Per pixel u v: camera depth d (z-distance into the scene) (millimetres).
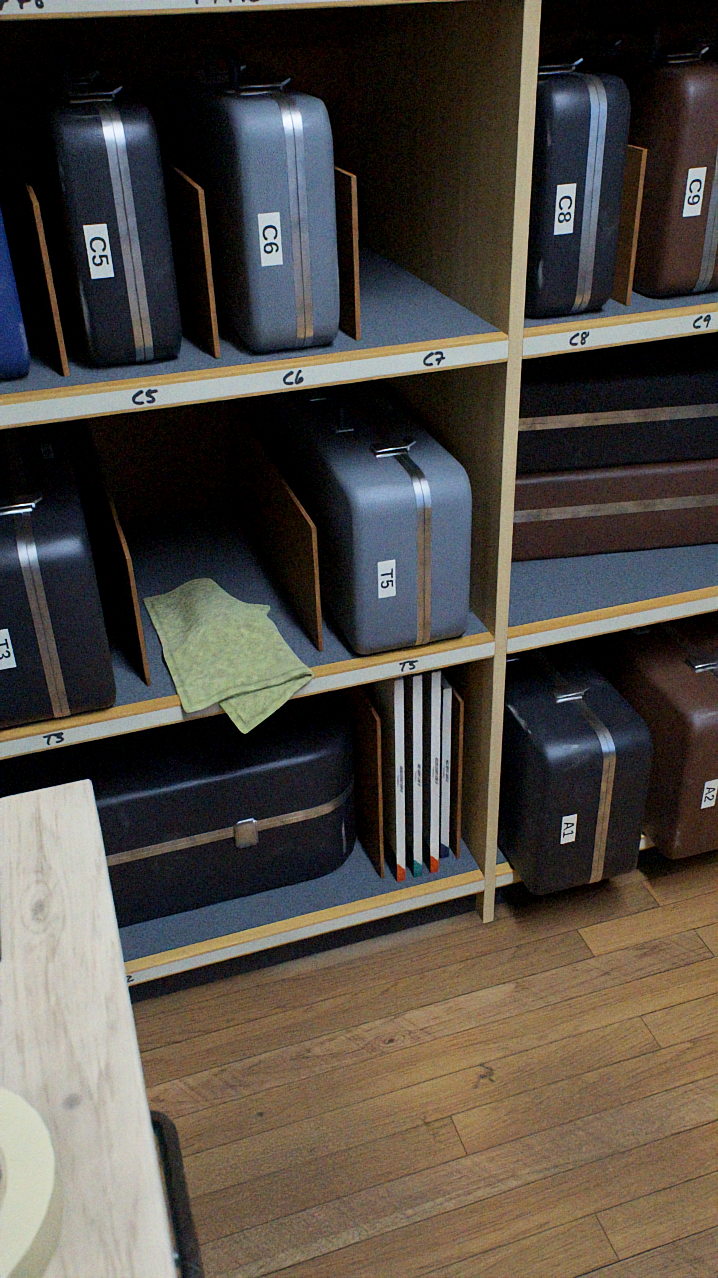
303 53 1504
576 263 1216
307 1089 1462
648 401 1498
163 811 1494
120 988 536
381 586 1323
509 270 1179
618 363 1521
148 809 1485
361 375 1179
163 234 1086
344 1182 1350
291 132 1057
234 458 1749
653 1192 1331
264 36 1479
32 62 1412
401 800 1561
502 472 1298
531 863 1573
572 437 1512
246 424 1616
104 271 1085
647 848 1780
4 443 1414
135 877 1538
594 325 1238
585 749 1474
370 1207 1322
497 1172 1356
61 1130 473
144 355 1150
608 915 1708
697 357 1531
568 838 1539
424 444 1369
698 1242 1279
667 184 1237
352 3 998
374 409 1482
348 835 1659
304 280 1131
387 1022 1549
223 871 1583
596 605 1486
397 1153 1380
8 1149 440
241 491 1744
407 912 1678
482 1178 1350
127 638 1450
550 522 1566
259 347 1165
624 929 1683
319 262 1128
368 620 1343
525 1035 1524
